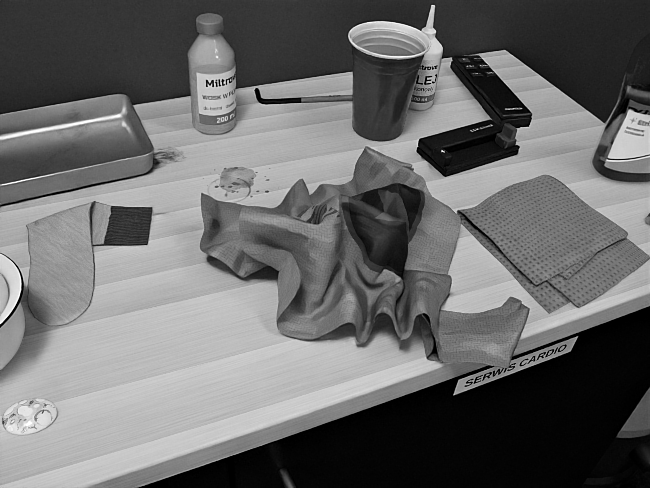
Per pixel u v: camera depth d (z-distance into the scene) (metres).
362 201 0.611
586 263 0.645
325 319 0.554
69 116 0.765
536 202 0.712
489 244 0.660
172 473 0.477
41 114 0.749
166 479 0.517
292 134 0.791
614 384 0.812
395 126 0.780
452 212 0.648
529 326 0.582
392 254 0.569
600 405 0.841
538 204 0.710
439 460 0.728
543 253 0.646
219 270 0.608
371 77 0.731
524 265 0.634
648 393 1.180
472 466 0.785
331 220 0.539
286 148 0.767
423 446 0.684
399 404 0.599
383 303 0.534
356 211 0.561
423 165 0.760
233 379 0.517
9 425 0.465
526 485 0.932
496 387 0.665
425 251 0.635
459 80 0.928
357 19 0.878
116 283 0.586
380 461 0.663
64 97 0.777
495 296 0.607
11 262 0.505
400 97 0.749
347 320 0.528
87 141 0.749
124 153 0.736
